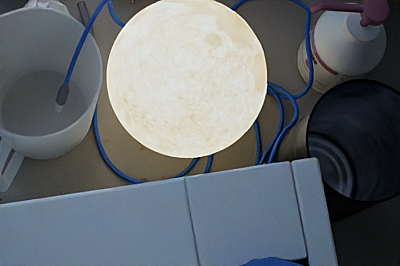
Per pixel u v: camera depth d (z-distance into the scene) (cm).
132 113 78.3
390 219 90.2
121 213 55.5
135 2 91.8
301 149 72.1
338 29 82.2
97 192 55.6
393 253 89.5
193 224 56.0
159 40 76.4
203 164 89.1
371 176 85.0
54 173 87.1
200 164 89.0
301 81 92.1
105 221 55.3
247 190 56.7
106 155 87.7
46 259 54.3
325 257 56.4
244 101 78.1
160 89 76.0
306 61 88.5
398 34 94.6
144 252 55.2
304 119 73.5
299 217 56.8
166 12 78.0
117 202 55.6
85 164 87.7
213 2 80.4
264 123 90.7
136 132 79.9
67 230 54.9
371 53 82.8
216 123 77.5
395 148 78.0
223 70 76.2
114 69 79.1
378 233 89.8
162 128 77.6
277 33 92.9
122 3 91.6
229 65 76.5
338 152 90.6
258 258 55.9
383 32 83.9
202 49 75.9
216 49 76.2
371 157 84.7
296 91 91.8
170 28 76.6
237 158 89.6
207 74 75.7
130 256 55.0
